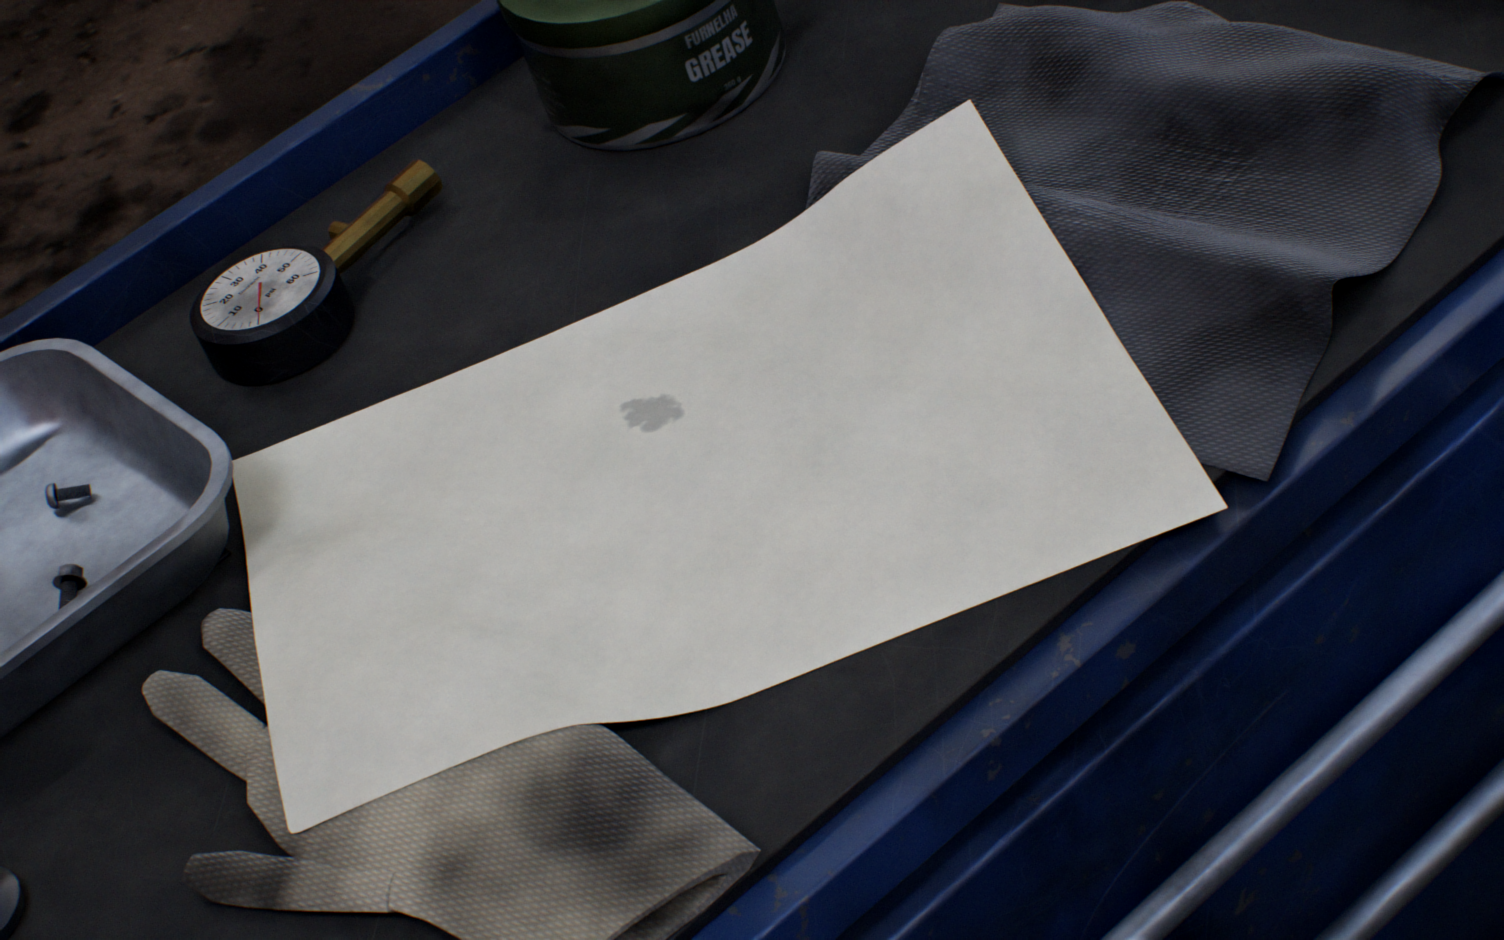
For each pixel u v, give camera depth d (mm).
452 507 889
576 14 989
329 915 767
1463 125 894
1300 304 830
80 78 3106
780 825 744
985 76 984
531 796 756
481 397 934
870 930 758
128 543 923
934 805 750
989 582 793
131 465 957
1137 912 761
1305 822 867
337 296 978
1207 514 789
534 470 894
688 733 782
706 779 766
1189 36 951
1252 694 819
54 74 3132
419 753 783
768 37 1027
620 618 826
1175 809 817
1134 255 863
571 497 878
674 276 957
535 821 749
